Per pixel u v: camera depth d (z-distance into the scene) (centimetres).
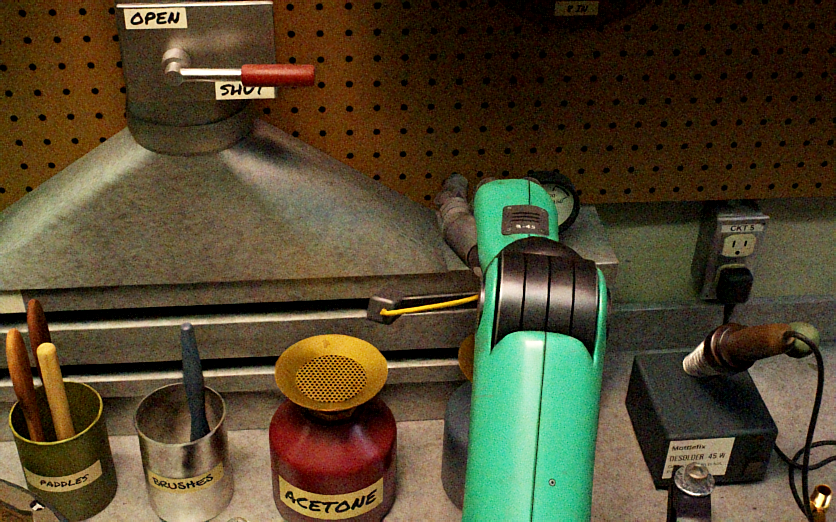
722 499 103.2
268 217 92.9
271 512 100.6
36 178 101.5
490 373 62.7
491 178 85.4
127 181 89.4
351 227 94.8
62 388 91.8
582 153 106.2
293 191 92.5
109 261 93.7
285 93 99.0
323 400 91.8
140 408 97.0
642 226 116.0
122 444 107.0
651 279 120.5
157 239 92.8
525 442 60.4
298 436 94.3
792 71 103.1
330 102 100.1
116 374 102.8
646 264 119.2
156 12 80.0
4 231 95.9
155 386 103.2
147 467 96.3
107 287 95.8
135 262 94.0
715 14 98.8
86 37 93.8
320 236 95.0
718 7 98.4
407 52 97.9
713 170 108.9
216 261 94.9
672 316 118.2
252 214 92.5
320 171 95.3
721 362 96.2
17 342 89.4
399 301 70.9
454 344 103.9
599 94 102.5
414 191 106.8
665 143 106.5
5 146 99.2
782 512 102.1
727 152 107.8
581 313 62.6
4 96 96.3
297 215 93.7
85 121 98.6
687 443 100.1
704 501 92.9
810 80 103.9
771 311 119.3
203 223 92.5
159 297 97.0
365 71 98.6
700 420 101.3
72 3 91.9
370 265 97.0
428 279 99.0
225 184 90.6
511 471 60.2
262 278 96.5
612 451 108.1
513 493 59.8
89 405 100.0
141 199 90.4
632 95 102.9
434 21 96.4
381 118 101.6
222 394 106.0
